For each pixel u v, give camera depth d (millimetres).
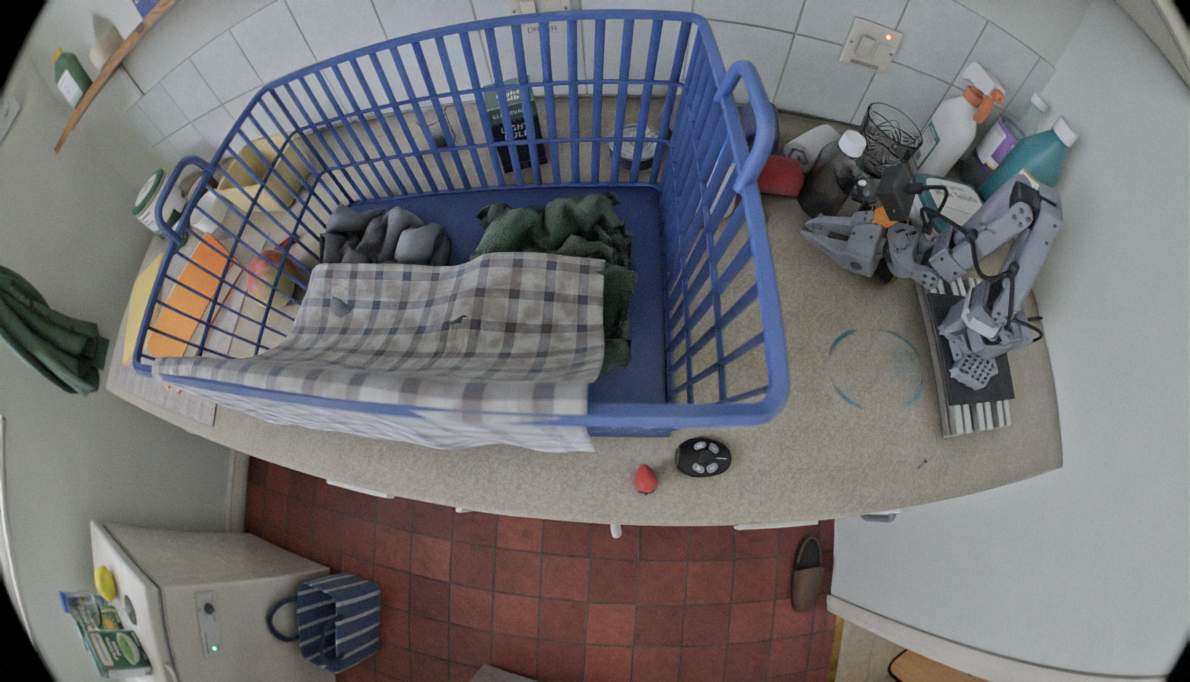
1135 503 167
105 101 284
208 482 1001
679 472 394
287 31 390
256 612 676
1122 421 234
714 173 279
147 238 715
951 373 378
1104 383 284
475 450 405
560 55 520
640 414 176
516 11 436
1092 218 297
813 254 481
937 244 324
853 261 393
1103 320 292
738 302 233
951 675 675
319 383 182
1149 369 186
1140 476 171
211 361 192
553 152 466
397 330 383
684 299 364
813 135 490
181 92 403
